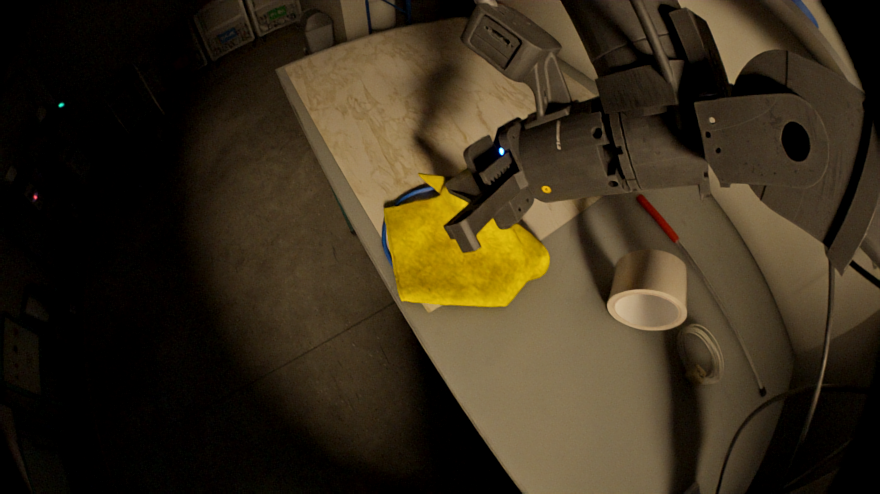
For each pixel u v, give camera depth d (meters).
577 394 0.249
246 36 2.335
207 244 1.227
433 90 0.463
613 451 0.216
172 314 1.048
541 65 0.125
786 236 0.225
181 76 2.114
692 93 0.068
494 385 0.257
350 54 0.545
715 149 0.062
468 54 0.538
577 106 0.127
